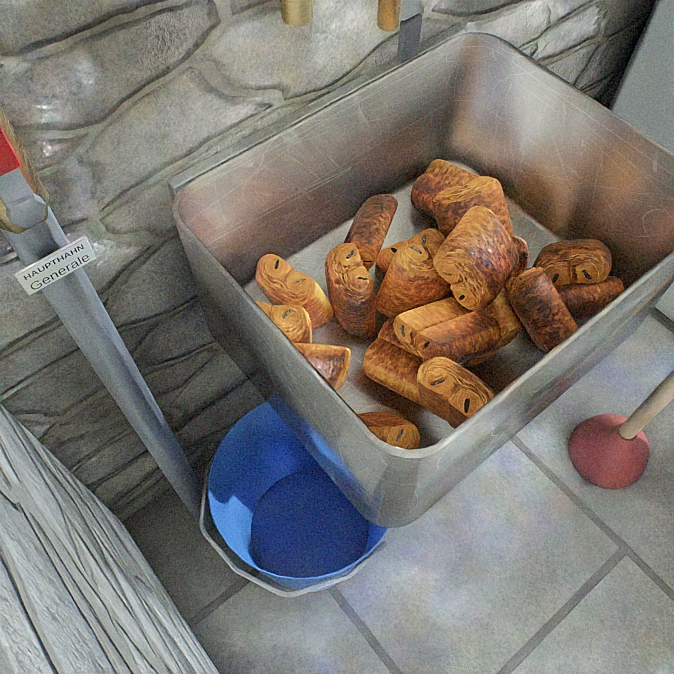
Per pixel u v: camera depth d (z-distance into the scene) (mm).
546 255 718
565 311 623
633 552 1040
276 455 1029
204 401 963
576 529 1058
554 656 963
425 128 803
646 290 590
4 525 387
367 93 684
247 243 727
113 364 582
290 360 533
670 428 1149
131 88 521
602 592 1009
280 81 621
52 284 473
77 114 505
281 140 647
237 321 607
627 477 1060
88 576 520
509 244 667
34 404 712
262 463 1018
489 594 1007
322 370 640
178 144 592
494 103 778
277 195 703
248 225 706
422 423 692
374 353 689
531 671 953
